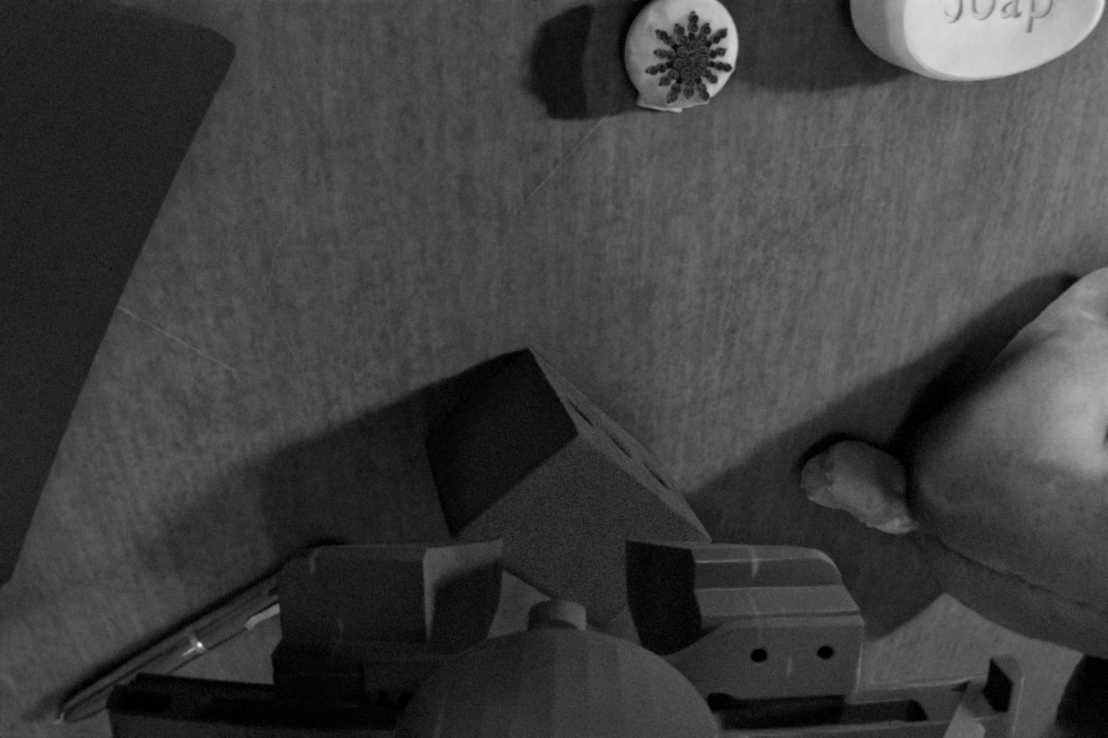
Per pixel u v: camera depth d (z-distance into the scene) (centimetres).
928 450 34.8
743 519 37.2
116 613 29.6
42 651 29.3
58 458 26.1
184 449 27.4
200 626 29.9
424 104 24.8
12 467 23.6
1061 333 34.0
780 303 32.2
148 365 25.7
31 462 24.3
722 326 31.9
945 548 33.8
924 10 24.7
